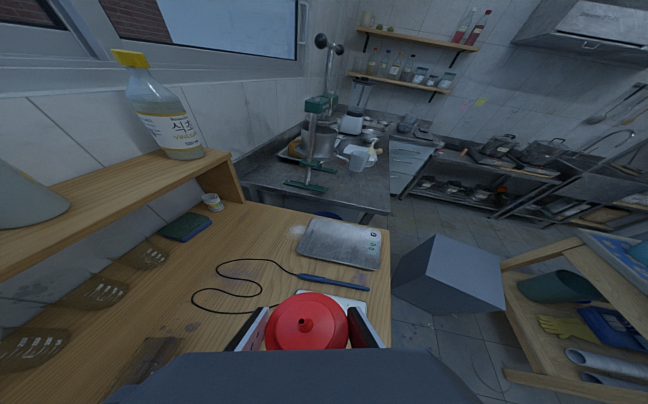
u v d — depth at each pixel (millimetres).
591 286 969
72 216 228
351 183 790
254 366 59
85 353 270
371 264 447
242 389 51
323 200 686
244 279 386
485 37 1321
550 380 789
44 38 259
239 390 50
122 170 313
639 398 586
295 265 433
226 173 466
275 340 110
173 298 342
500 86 1524
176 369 56
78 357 266
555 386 769
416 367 60
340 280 419
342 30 1293
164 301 336
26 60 229
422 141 1499
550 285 988
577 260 849
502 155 1621
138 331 298
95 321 300
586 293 973
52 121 248
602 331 960
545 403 892
